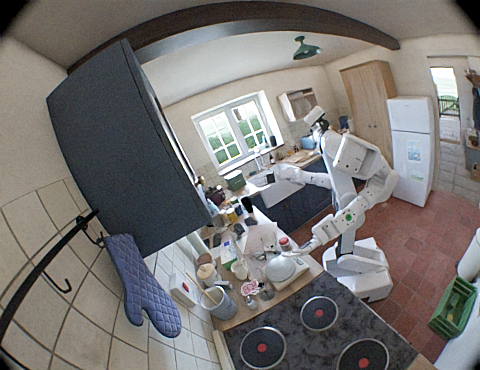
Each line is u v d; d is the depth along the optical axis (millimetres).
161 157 363
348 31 615
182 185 400
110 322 192
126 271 268
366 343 294
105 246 255
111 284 266
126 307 211
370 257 1052
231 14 408
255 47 1010
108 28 236
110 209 348
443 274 594
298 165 1911
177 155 377
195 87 1520
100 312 186
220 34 517
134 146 331
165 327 263
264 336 500
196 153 2022
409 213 1403
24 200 109
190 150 1985
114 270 304
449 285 433
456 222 770
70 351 67
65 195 234
